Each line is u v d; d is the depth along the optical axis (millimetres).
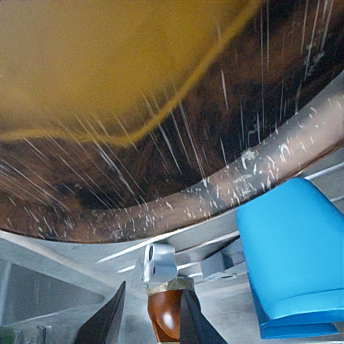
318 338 315
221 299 418
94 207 158
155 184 139
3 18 69
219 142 113
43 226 153
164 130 106
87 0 66
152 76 85
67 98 91
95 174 130
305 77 87
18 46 75
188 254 245
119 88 88
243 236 157
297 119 100
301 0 68
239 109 98
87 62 80
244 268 219
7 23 70
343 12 71
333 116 91
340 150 124
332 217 117
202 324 126
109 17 70
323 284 104
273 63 83
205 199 137
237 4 68
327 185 150
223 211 133
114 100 92
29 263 240
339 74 86
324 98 91
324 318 143
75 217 159
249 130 107
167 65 82
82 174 129
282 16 71
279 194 135
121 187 140
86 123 101
